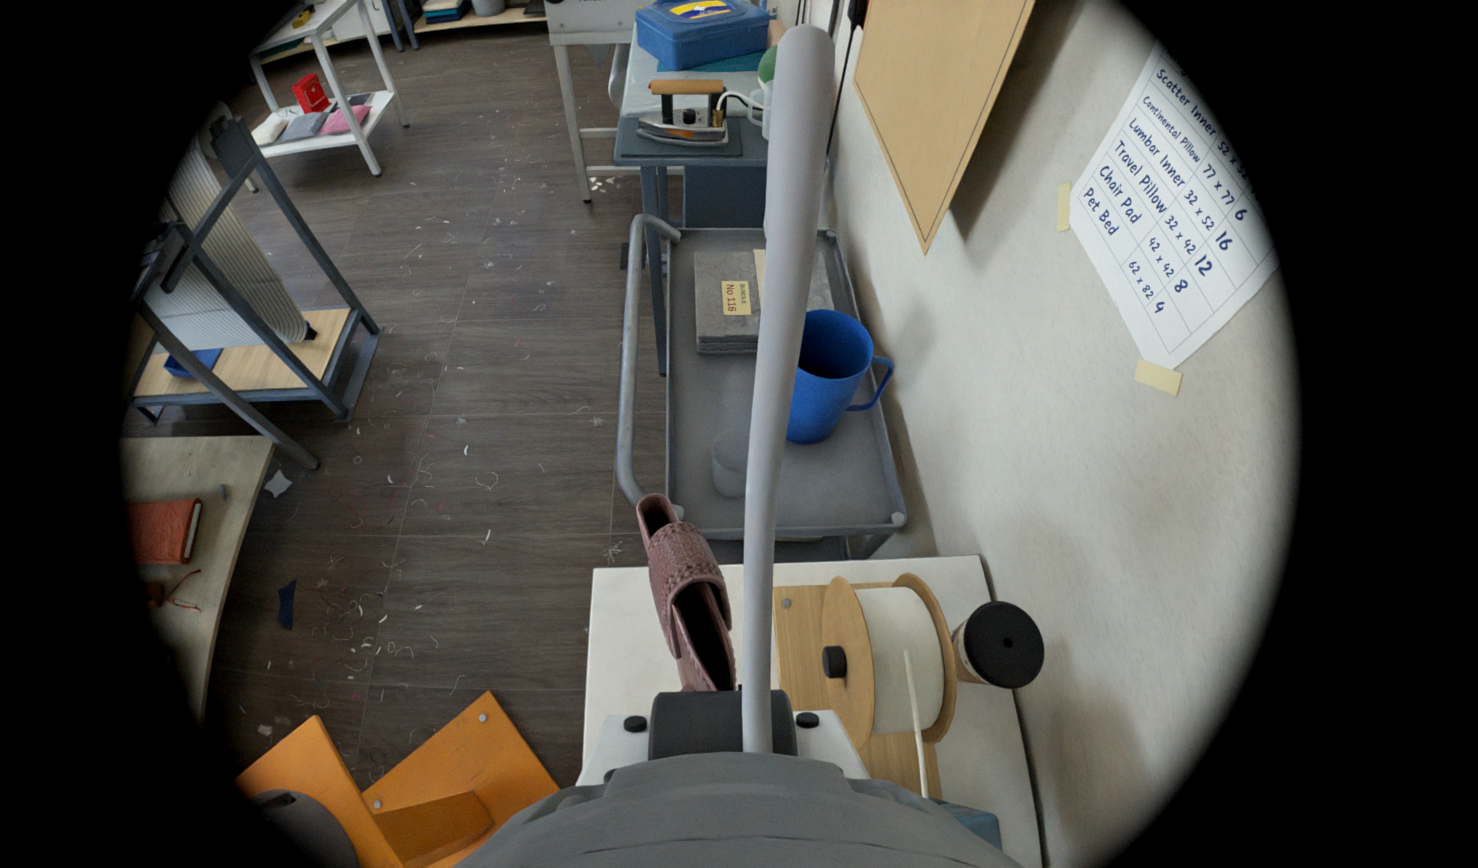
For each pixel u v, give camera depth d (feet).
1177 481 1.161
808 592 1.933
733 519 2.595
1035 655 1.519
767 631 0.337
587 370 6.103
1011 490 1.897
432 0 10.228
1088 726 1.425
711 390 2.990
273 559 4.811
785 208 0.190
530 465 5.455
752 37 4.260
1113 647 1.356
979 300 2.088
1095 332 1.444
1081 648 1.491
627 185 7.929
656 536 0.593
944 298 2.388
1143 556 1.266
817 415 2.504
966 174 2.123
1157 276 1.195
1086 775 1.401
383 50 10.765
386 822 2.584
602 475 5.420
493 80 9.747
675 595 0.550
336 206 7.655
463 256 7.052
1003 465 1.949
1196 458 1.103
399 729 4.124
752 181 4.973
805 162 0.179
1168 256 1.153
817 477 2.726
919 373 2.682
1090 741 1.407
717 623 0.556
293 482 5.250
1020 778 1.639
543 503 5.242
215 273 3.713
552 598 4.768
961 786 1.633
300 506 5.115
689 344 3.159
